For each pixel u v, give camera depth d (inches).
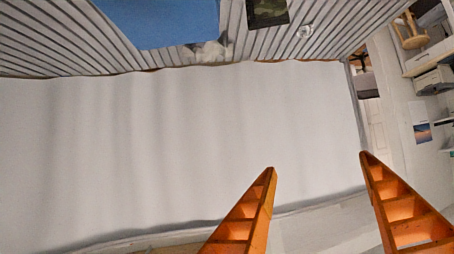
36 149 22.55
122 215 23.94
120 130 25.76
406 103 80.02
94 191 23.23
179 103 29.53
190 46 25.54
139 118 26.88
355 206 118.47
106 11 11.06
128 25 12.73
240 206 5.21
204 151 29.08
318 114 36.15
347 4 22.77
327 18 25.26
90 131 24.23
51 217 21.47
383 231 3.72
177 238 46.71
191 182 28.05
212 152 29.75
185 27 15.05
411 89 82.70
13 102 22.65
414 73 78.34
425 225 3.52
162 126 28.03
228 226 4.69
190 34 16.14
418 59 71.97
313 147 34.59
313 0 21.42
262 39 27.87
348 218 99.98
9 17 15.59
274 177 6.28
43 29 16.61
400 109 77.32
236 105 32.33
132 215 24.23
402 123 76.34
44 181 22.07
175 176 27.40
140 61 25.41
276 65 35.92
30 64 20.91
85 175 23.05
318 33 28.66
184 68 30.56
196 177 28.21
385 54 80.52
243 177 30.61
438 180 79.17
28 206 21.52
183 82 30.18
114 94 26.46
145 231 24.16
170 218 26.01
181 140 28.73
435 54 66.17
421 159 77.51
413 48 82.20
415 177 74.83
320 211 122.74
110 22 17.07
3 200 21.03
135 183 24.95
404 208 4.16
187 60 28.86
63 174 22.33
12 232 20.90
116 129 25.70
